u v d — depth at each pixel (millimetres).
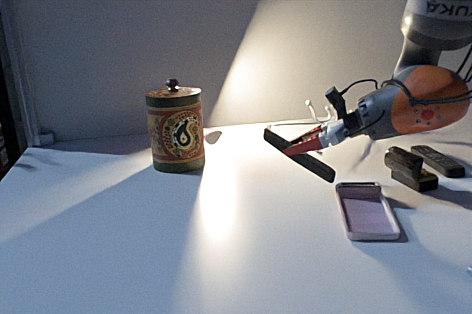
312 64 1651
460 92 921
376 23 1642
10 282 803
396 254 825
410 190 1075
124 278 797
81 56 1522
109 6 1490
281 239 894
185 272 805
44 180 1252
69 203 1102
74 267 838
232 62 1605
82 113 1578
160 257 855
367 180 1142
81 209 1068
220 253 858
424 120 950
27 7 1454
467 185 1085
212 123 1659
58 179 1254
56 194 1158
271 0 1563
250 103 1659
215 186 1155
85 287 778
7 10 1420
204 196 1101
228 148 1429
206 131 1616
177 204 1067
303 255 837
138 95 1589
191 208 1043
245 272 796
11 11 1414
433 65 976
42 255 883
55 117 1568
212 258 843
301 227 935
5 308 735
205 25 1554
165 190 1147
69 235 953
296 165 1263
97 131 1604
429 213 964
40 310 726
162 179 1216
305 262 815
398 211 979
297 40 1617
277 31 1597
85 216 1032
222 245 884
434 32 866
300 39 1618
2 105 2329
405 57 1024
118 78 1561
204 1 1530
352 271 783
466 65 1744
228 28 1568
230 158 1343
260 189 1123
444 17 843
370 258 817
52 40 1494
